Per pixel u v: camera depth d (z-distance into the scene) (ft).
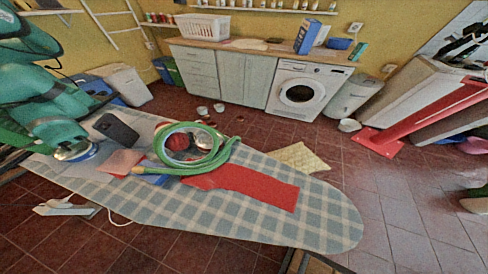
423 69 3.796
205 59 4.838
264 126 5.558
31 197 3.489
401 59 4.455
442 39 3.806
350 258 2.797
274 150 4.455
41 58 1.399
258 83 4.955
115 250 2.810
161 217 1.039
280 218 1.050
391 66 4.578
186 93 7.259
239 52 4.228
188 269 2.638
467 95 2.962
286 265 2.652
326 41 4.698
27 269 2.594
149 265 2.666
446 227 3.214
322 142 5.018
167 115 5.928
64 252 2.772
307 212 1.083
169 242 2.917
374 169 4.264
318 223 1.032
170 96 7.018
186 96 7.049
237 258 2.762
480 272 2.691
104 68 5.218
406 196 3.700
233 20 5.075
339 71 3.752
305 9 4.095
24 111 1.027
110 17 5.100
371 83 4.405
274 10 4.253
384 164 4.400
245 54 4.236
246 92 5.504
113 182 1.221
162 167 1.206
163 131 1.296
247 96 5.670
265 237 0.966
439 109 3.371
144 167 1.139
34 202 3.409
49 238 2.923
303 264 2.182
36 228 3.040
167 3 5.319
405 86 4.148
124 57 5.995
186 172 1.161
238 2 4.594
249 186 1.207
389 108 4.568
